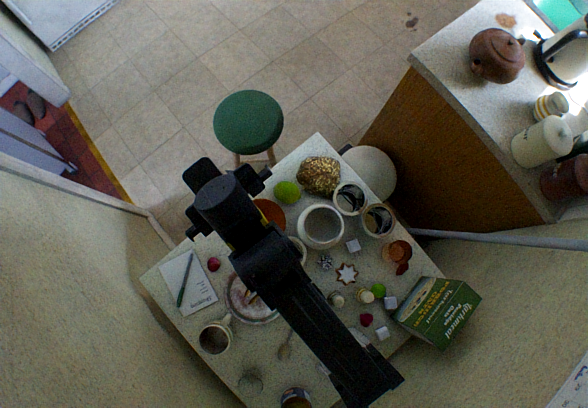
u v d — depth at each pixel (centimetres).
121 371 52.5
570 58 68.0
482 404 44.4
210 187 41.2
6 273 42.4
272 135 119.6
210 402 71.3
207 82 173.6
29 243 53.9
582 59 65.3
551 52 68.1
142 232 128.8
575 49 65.1
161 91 172.3
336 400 77.4
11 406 26.7
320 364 77.8
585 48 62.3
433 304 66.1
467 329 68.2
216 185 40.9
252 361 79.0
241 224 39.3
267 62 176.5
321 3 185.4
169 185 162.9
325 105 172.4
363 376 38.7
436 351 70.5
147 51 177.1
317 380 78.4
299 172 86.3
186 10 183.0
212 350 75.0
